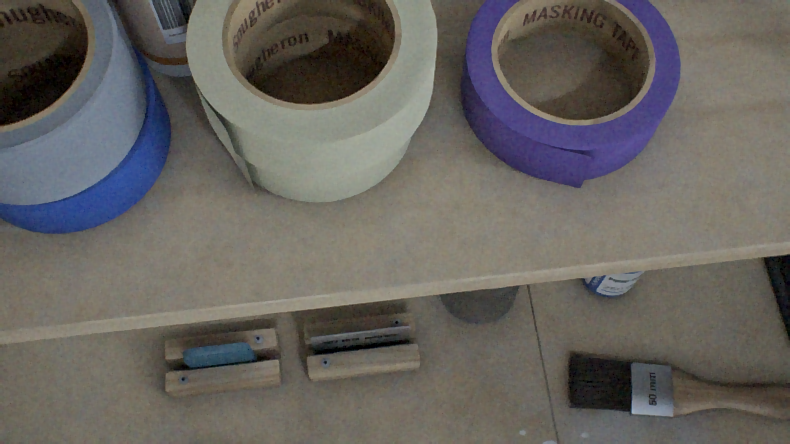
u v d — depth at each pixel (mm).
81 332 421
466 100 445
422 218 433
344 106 375
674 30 479
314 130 371
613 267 429
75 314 412
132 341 827
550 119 415
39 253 424
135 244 426
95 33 373
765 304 846
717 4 487
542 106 459
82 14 377
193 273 420
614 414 802
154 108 418
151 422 796
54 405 802
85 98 360
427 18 394
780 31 480
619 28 451
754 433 796
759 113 458
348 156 385
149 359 820
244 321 835
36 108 457
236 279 419
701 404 793
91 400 804
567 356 824
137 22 423
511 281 430
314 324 806
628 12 440
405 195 438
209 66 383
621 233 430
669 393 794
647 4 442
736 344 829
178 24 424
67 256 424
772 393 796
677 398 793
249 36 423
